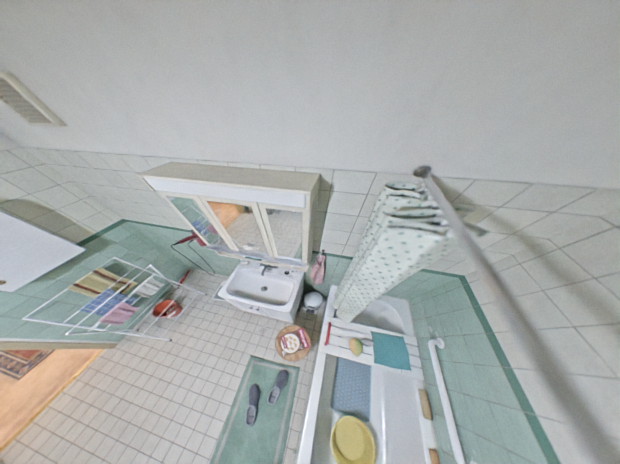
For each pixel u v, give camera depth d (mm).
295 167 666
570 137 419
